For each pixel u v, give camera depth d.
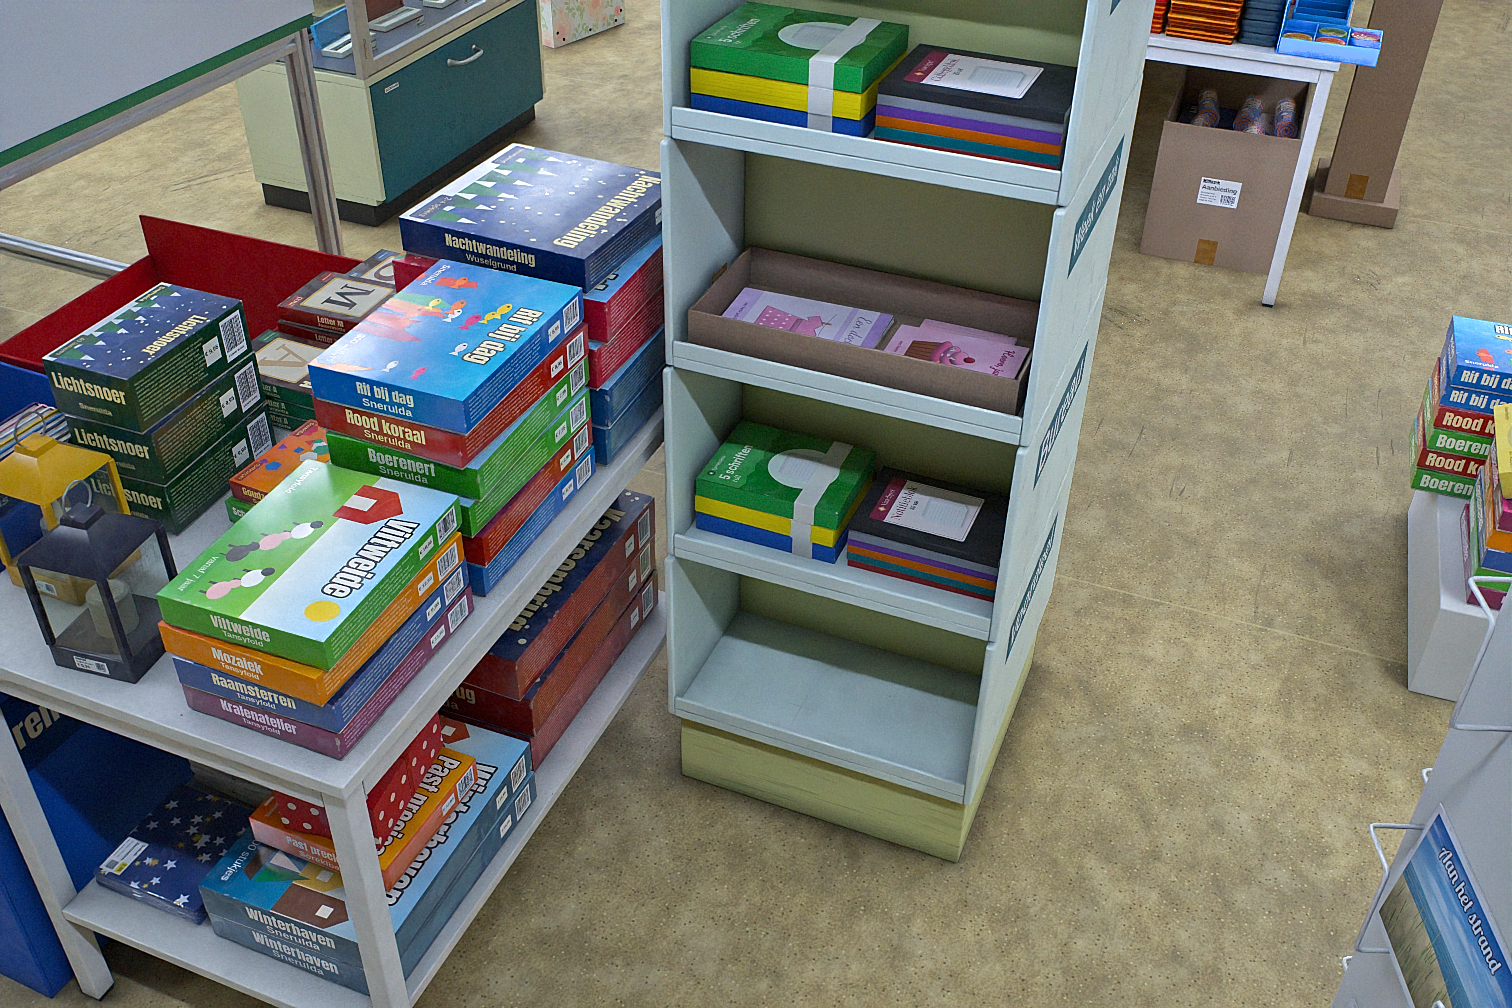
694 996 1.965
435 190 4.101
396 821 1.745
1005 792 2.275
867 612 2.260
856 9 1.728
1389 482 2.989
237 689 1.410
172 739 1.479
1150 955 2.030
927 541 1.907
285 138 3.836
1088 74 1.445
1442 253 3.870
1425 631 2.444
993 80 1.589
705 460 2.040
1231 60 3.314
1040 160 1.552
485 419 1.526
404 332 1.569
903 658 2.276
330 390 1.521
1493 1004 0.791
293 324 1.968
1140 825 2.224
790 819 2.223
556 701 2.017
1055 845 2.190
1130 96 1.814
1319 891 2.126
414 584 1.463
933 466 2.056
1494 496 2.334
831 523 1.938
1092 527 2.847
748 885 2.119
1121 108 1.755
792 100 1.615
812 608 2.301
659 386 1.931
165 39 2.338
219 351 1.700
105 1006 1.938
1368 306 3.618
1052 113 1.517
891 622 2.252
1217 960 2.025
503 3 4.157
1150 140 4.488
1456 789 0.853
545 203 1.798
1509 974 0.780
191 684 1.434
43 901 1.829
